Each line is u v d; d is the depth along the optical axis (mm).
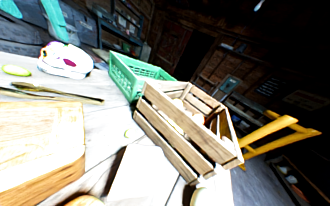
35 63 313
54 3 223
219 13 2615
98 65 1615
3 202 101
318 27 1927
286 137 1237
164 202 181
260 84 2404
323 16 1899
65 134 132
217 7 2622
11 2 232
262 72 2345
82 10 2328
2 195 95
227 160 157
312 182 1512
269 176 1753
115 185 125
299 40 1962
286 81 2180
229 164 157
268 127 905
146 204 168
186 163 218
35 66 303
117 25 3173
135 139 251
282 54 2150
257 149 1421
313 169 1582
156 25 3876
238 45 2497
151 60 4332
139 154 154
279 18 2108
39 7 1926
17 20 1241
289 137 1219
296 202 1568
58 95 255
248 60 2441
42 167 105
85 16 2242
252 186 1342
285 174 1873
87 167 170
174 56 3701
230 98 2730
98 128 229
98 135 217
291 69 1931
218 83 2930
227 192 264
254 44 2312
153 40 4126
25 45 1214
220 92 2861
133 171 136
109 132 233
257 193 1292
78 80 333
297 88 2078
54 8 225
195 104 538
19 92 208
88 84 341
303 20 1985
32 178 100
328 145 2126
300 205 1562
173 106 192
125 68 337
